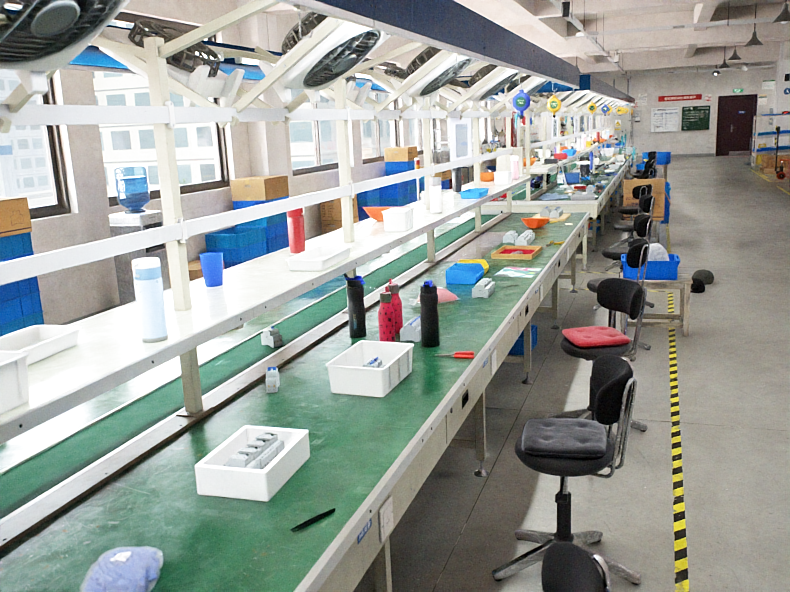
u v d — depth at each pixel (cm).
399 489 202.8
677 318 583.2
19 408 150.5
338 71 256.9
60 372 172.8
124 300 659.9
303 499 180.3
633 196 916.9
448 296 374.3
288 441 203.3
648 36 1564.9
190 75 255.0
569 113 1132.2
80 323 218.3
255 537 164.3
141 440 216.8
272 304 239.6
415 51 1516.3
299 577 148.9
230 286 261.4
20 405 152.2
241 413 237.5
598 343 372.9
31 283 531.2
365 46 257.1
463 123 534.9
